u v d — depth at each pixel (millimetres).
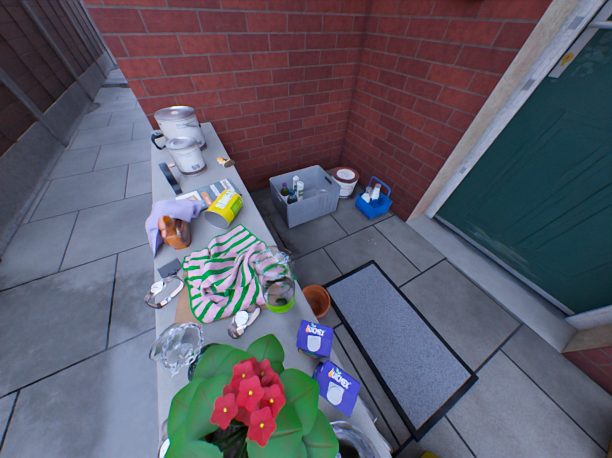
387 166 1409
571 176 836
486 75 801
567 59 741
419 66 1006
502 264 1167
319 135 1578
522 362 868
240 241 548
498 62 759
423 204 1361
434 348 889
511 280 1138
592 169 781
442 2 842
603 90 705
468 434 714
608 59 677
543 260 1007
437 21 880
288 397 195
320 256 1223
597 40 683
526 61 772
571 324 977
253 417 145
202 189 689
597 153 761
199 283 440
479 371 843
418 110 1086
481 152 1061
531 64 804
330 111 1475
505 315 1005
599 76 703
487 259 1232
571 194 853
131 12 756
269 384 163
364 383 807
